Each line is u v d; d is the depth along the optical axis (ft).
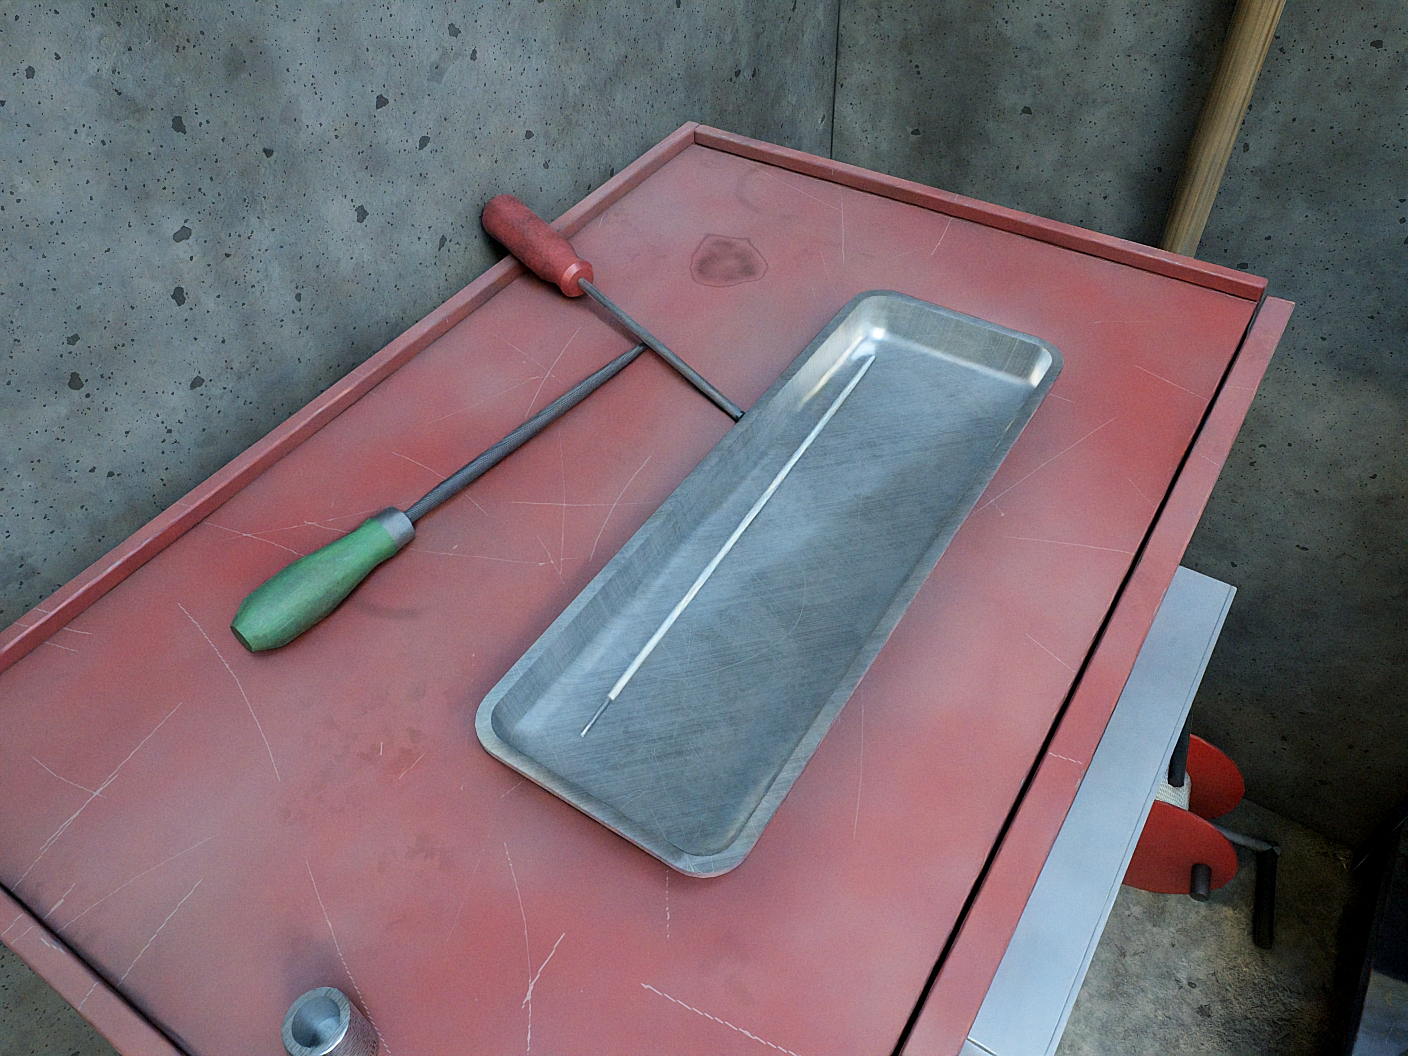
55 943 1.274
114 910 1.340
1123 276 2.210
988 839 1.362
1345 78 2.695
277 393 2.018
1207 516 3.812
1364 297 3.016
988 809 1.390
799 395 1.915
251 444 2.012
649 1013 1.229
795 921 1.297
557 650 1.502
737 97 3.035
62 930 1.324
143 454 1.819
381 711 1.532
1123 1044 4.015
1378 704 3.928
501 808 1.418
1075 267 2.239
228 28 1.650
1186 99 2.940
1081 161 3.223
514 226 2.212
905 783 1.421
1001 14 3.073
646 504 1.802
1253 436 3.500
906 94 3.404
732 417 1.948
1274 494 3.598
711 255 2.323
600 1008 1.235
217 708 1.546
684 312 2.180
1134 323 2.098
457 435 1.942
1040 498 1.777
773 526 1.737
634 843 1.282
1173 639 1.816
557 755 1.456
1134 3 2.857
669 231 2.397
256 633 1.553
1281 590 3.840
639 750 1.456
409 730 1.508
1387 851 4.376
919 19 3.219
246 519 1.813
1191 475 1.787
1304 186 2.915
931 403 1.935
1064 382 1.981
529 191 2.416
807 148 3.549
